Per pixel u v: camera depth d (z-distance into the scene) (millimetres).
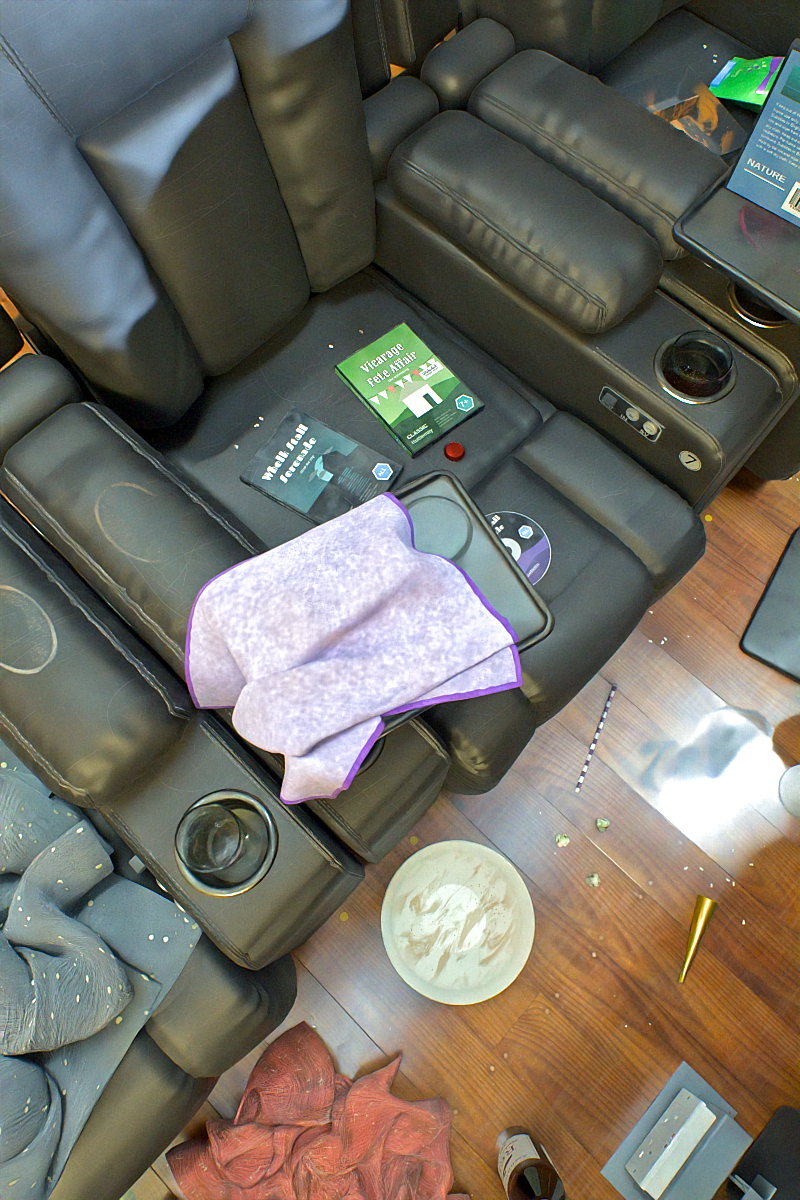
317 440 1159
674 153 1083
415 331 1250
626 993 1312
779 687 1486
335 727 762
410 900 1342
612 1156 1231
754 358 1096
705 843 1392
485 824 1404
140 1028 901
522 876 1374
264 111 983
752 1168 1165
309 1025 1297
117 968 840
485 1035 1292
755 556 1575
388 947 1253
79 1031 819
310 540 843
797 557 1557
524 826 1403
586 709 1473
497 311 1185
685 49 1456
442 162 1096
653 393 1077
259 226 1040
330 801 897
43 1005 804
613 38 1333
